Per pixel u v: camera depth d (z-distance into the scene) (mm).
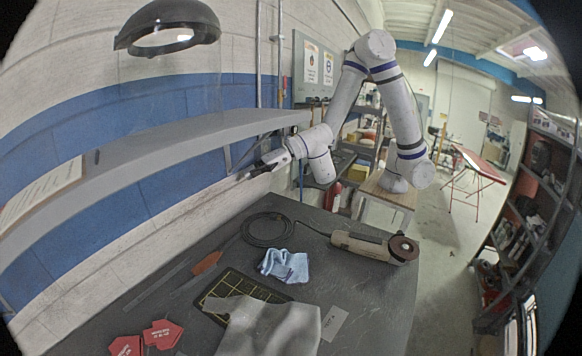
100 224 343
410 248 520
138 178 196
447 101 5858
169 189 529
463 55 3806
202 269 531
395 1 2526
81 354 148
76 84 197
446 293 1131
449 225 1956
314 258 596
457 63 4727
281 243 650
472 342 607
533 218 487
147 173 206
